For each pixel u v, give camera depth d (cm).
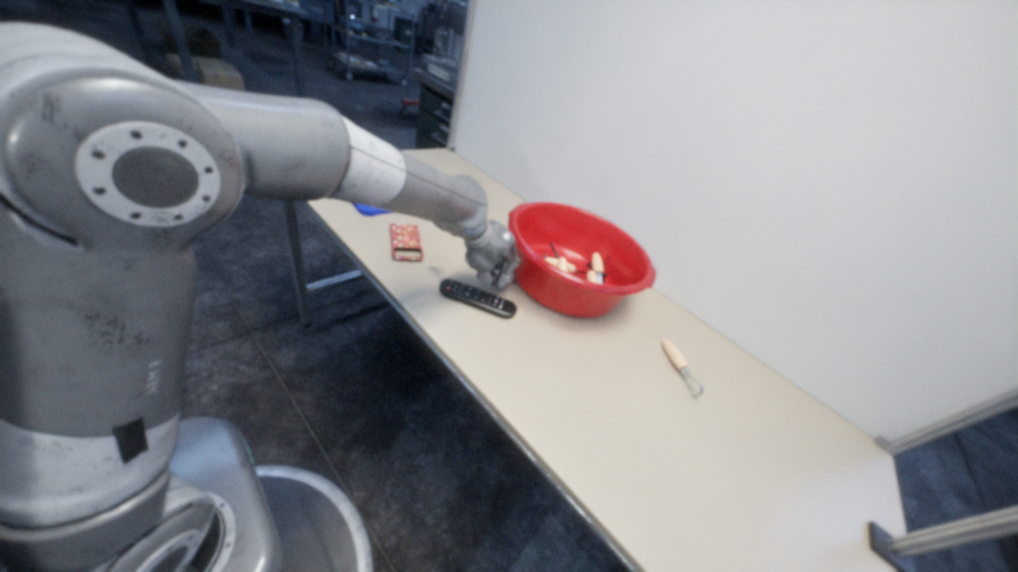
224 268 156.0
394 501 106.4
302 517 76.9
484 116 125.6
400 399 132.3
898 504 66.1
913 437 72.7
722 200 83.5
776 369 87.9
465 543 103.4
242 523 43.7
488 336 69.0
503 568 101.4
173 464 46.2
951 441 214.4
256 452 105.9
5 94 14.1
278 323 142.4
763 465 64.0
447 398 138.3
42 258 17.6
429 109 180.5
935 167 60.0
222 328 133.7
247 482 47.2
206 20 465.4
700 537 50.5
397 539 99.5
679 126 84.4
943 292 64.2
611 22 86.9
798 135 70.5
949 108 57.0
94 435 22.8
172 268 21.7
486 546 104.3
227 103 22.0
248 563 41.2
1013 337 60.4
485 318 72.7
